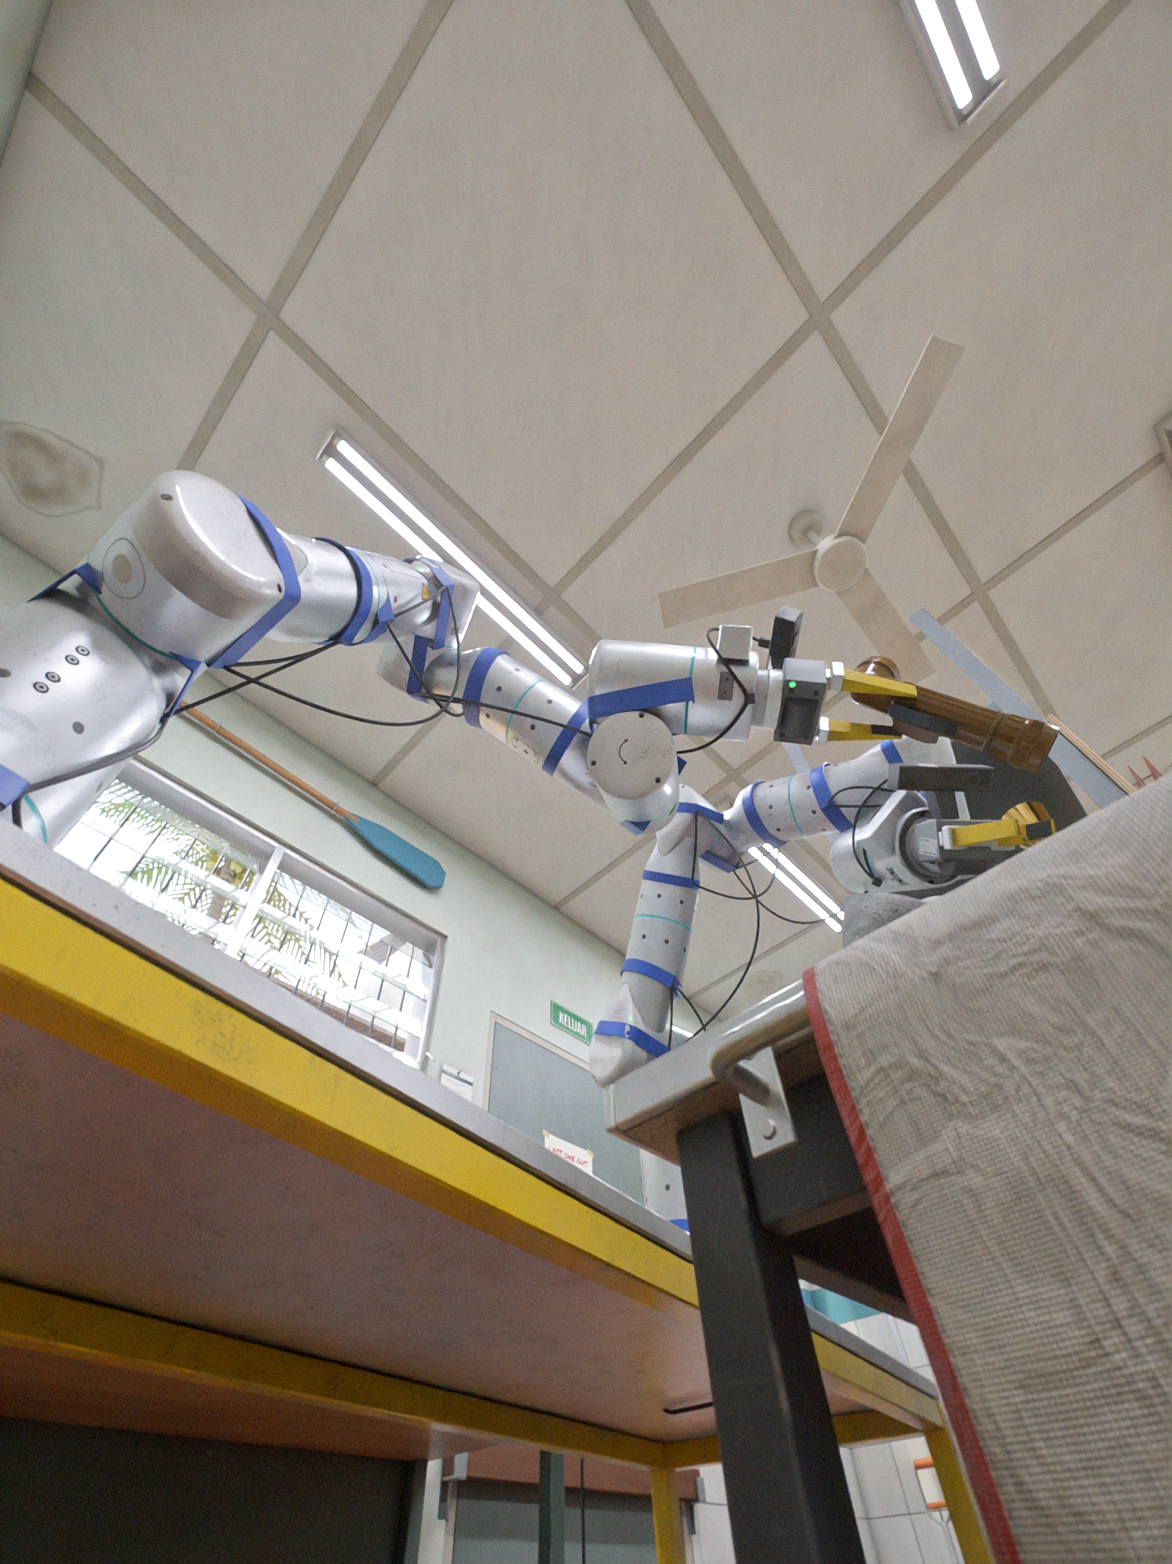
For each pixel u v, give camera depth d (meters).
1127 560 2.424
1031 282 1.908
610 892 3.442
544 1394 0.681
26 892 0.211
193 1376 0.491
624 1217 0.398
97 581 0.488
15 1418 1.186
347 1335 0.529
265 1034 0.255
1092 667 2.696
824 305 1.925
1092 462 2.213
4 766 0.349
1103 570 2.445
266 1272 0.434
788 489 2.239
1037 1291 0.147
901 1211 0.176
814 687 0.667
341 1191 0.359
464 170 1.729
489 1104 2.430
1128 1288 0.138
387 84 1.627
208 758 2.365
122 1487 1.233
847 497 2.261
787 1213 0.283
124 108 1.642
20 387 1.998
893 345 1.994
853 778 0.973
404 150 1.703
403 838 2.909
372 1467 1.533
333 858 2.538
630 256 1.847
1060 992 0.176
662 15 1.572
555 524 2.289
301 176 1.727
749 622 2.533
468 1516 1.645
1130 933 0.172
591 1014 3.206
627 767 0.676
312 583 0.608
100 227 1.778
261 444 2.111
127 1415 1.200
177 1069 0.230
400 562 0.796
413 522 2.228
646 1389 0.679
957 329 1.973
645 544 2.340
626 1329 0.540
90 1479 1.210
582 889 3.416
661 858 1.102
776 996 0.306
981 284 1.908
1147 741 2.936
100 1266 0.419
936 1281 0.163
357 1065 0.284
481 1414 0.667
